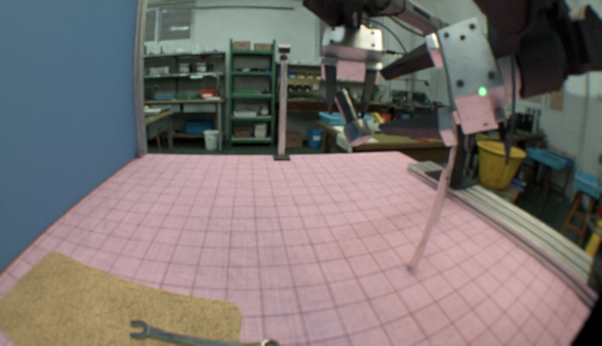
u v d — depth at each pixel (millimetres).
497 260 210
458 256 263
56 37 319
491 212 317
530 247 178
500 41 88
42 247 234
